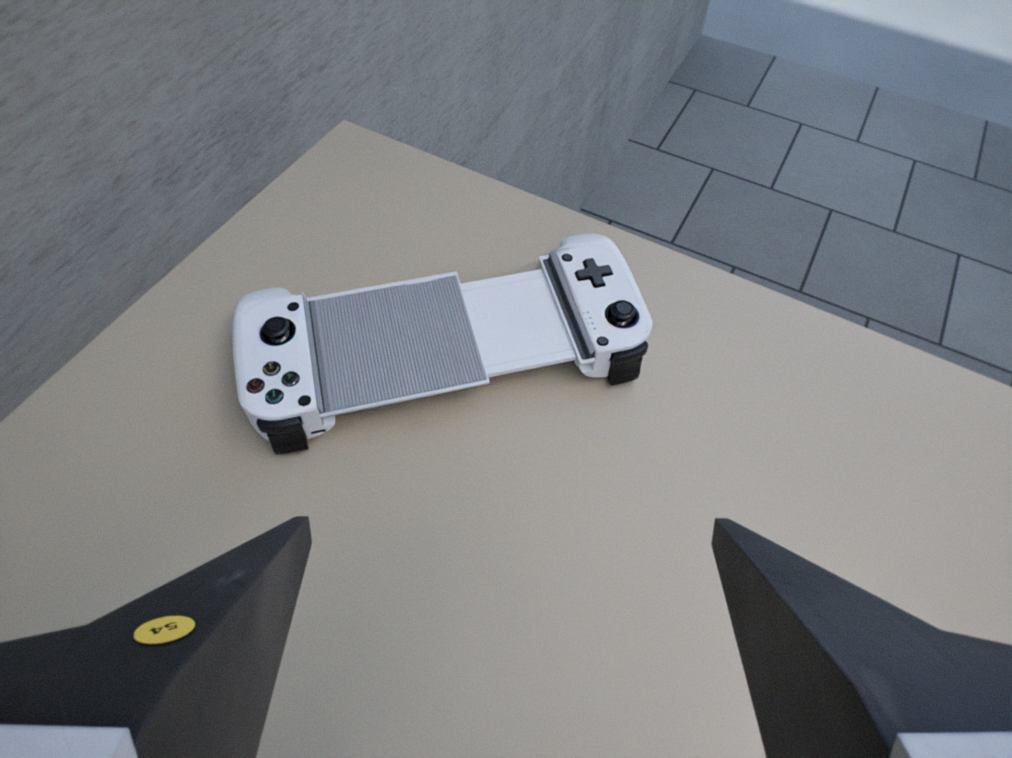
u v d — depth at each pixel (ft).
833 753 0.265
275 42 1.898
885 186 5.761
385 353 1.316
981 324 4.949
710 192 5.666
